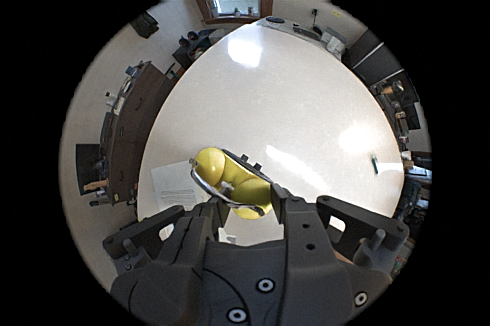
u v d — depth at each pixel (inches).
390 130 7.68
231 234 12.05
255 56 9.46
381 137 8.62
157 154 11.73
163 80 21.45
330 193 10.68
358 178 10.09
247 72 9.90
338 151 10.09
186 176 11.62
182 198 11.92
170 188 11.97
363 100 8.42
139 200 13.05
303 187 10.86
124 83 11.25
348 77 8.18
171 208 2.07
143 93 17.65
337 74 8.50
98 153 12.32
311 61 8.76
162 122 11.24
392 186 8.87
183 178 11.68
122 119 15.15
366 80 8.13
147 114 24.21
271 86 9.95
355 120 9.26
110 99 10.91
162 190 12.13
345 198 10.55
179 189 11.85
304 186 10.84
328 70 8.64
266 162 10.89
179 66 32.65
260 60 9.52
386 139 8.35
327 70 8.67
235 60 9.72
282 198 2.51
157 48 13.66
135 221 27.00
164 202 12.29
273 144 10.66
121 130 16.48
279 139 10.56
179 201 12.01
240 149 10.93
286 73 9.54
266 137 10.63
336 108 9.47
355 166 10.00
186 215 2.21
